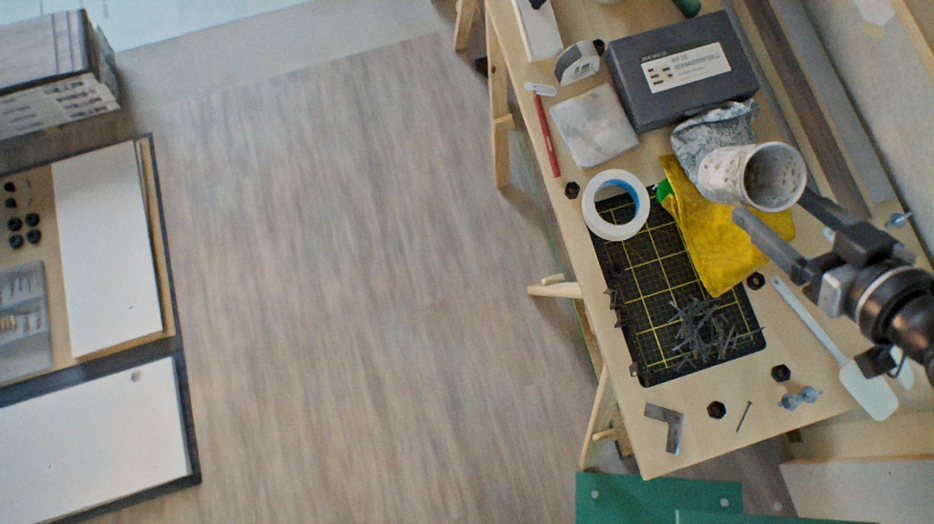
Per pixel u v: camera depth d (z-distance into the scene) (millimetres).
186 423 1712
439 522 1645
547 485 1670
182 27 2071
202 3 2097
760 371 1009
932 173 1034
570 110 1135
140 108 1989
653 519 1634
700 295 1041
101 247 1817
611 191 1096
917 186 1070
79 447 1663
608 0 1194
